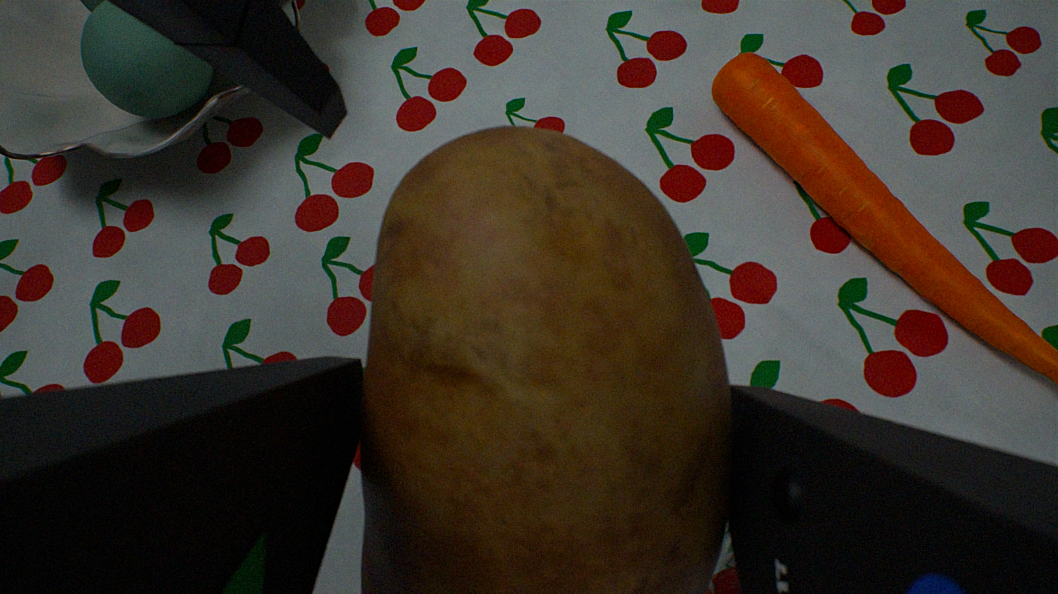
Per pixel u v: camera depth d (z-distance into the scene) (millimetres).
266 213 379
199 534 57
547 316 73
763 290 330
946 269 302
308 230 372
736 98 343
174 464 52
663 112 373
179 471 53
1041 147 339
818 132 326
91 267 380
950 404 301
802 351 317
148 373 352
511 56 399
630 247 78
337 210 375
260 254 370
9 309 376
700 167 358
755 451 88
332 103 105
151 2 97
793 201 345
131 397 61
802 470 73
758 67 340
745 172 354
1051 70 354
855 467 61
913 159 345
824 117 360
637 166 362
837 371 312
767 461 84
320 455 88
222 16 92
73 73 414
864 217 315
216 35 95
